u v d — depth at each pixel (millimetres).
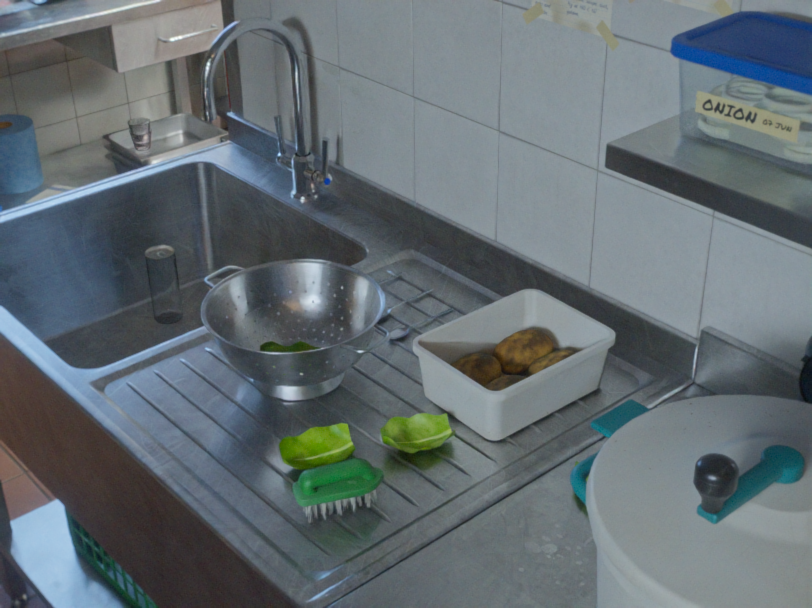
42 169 3964
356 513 1466
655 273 1696
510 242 1918
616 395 1674
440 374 1607
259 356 1578
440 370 1591
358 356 1643
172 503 1507
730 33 1256
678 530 977
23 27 3170
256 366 1597
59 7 3324
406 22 1929
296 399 1672
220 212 2423
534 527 1428
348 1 2028
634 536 980
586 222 1768
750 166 1212
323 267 1774
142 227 2367
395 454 1562
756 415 1114
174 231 2420
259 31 2275
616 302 1764
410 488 1505
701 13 1483
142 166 3730
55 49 3980
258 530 1439
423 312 1875
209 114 2025
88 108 4142
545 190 1813
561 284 1834
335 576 1362
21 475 2918
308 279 1783
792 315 1536
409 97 1990
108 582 2307
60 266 2276
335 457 1553
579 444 1565
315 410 1655
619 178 1687
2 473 2923
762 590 921
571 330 1710
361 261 2015
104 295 2362
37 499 2836
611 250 1748
